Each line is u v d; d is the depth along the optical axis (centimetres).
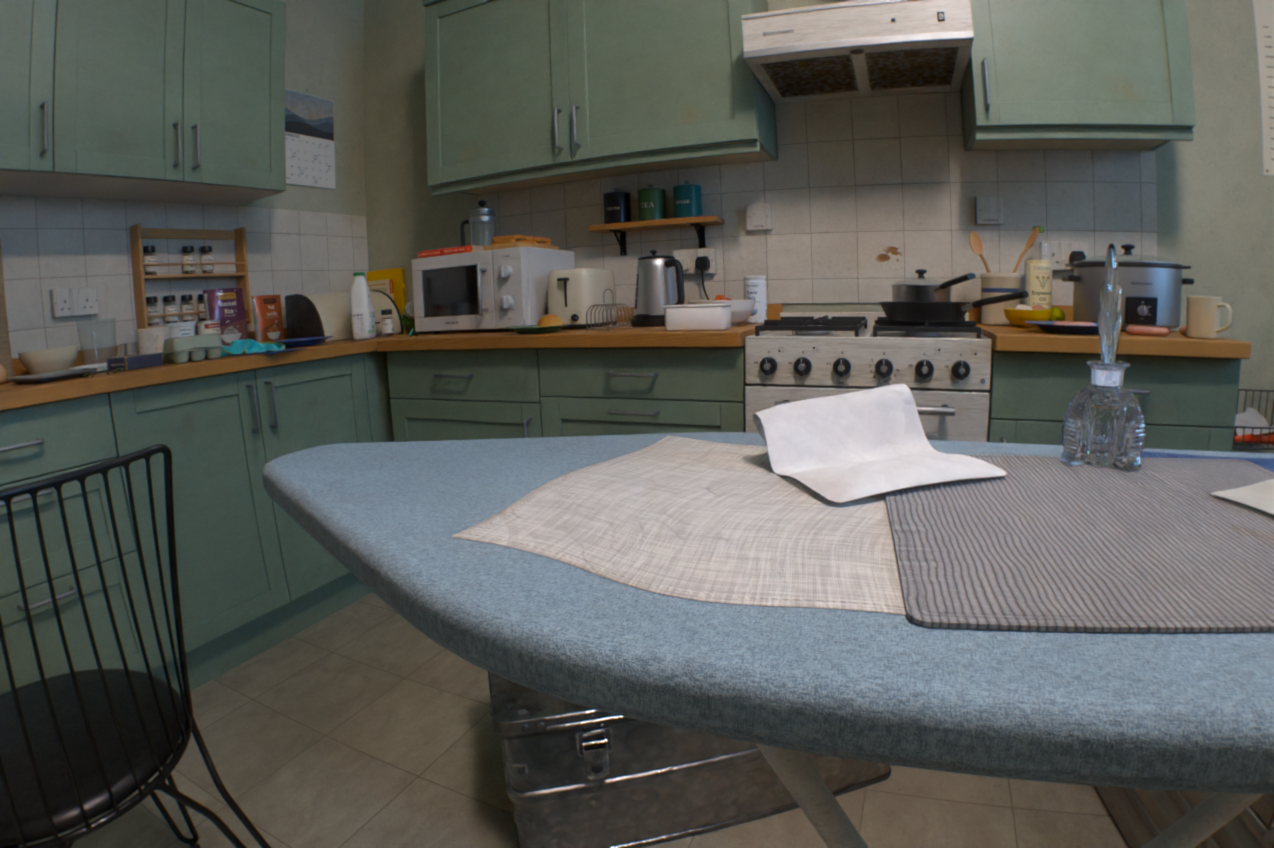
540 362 184.0
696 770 106.2
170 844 99.0
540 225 240.7
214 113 172.0
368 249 279.5
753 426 159.7
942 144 178.8
